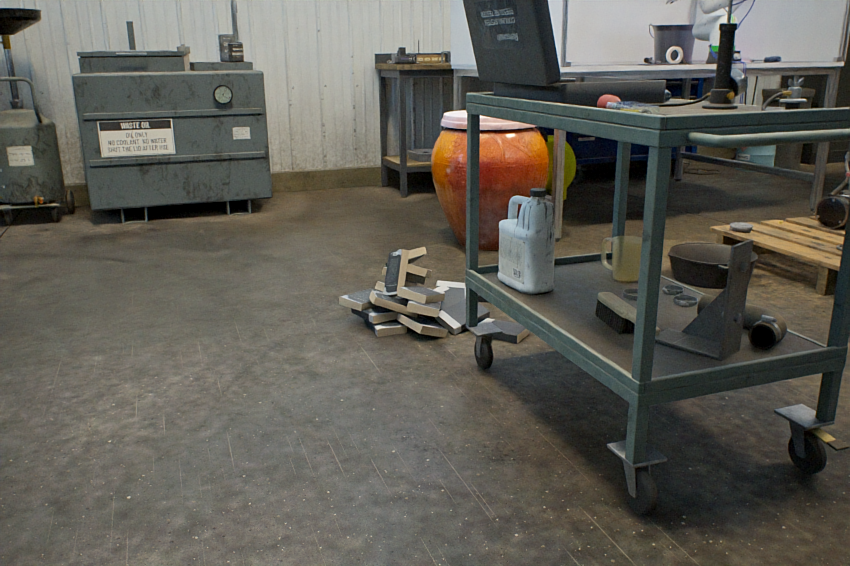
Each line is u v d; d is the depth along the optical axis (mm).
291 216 4579
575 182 5548
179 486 1727
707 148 6548
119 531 1566
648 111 1485
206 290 3160
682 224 4264
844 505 1630
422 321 2630
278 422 2022
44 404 2141
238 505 1652
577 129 1597
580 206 4786
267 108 5217
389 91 5476
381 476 1759
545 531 1552
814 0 4436
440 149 3643
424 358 2435
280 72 5180
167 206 4920
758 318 1768
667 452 1851
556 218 3862
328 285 3211
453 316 2671
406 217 4519
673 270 3226
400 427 1988
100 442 1927
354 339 2603
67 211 4794
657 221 1392
